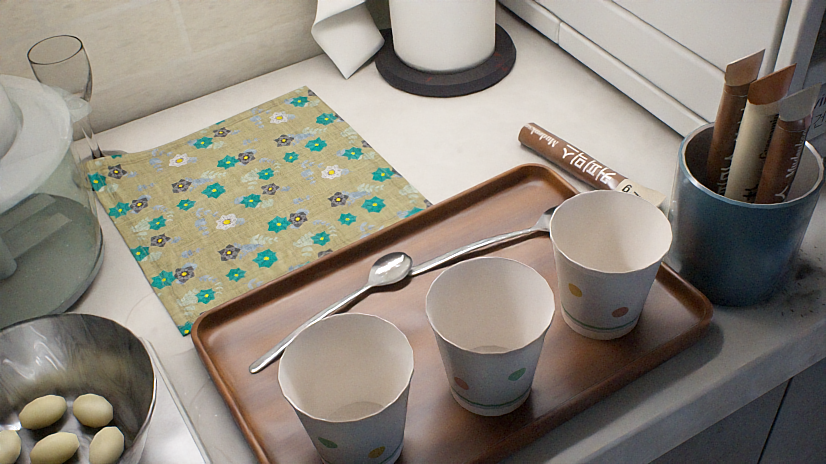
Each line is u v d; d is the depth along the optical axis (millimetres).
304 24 828
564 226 565
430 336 581
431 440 523
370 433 466
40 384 525
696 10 640
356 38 811
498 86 795
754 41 602
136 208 701
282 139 756
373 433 467
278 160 735
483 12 767
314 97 798
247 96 809
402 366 497
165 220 688
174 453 507
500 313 548
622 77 751
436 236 650
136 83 777
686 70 675
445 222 660
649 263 564
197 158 744
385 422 466
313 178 715
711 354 563
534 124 723
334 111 781
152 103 796
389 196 693
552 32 820
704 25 638
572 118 753
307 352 501
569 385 546
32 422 503
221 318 598
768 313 585
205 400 562
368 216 677
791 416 720
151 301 628
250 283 633
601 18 744
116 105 780
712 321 583
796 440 767
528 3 837
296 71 834
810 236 634
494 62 802
